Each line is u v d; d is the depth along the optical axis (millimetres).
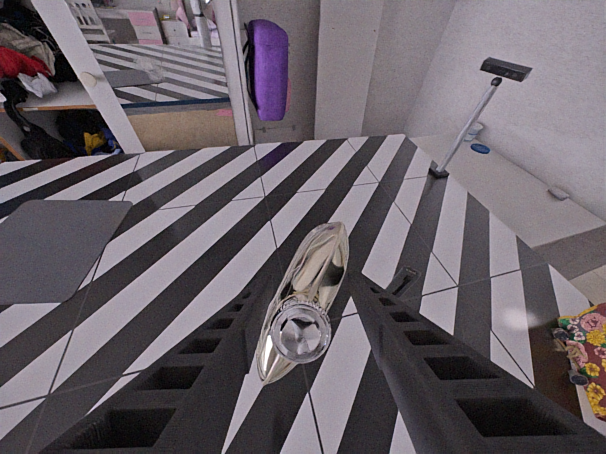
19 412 360
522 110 1246
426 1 1410
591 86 998
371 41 1371
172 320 468
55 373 396
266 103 1088
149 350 430
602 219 1042
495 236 696
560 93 1094
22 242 561
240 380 54
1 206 636
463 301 543
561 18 1045
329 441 363
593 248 1087
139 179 755
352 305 517
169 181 759
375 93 1766
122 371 405
